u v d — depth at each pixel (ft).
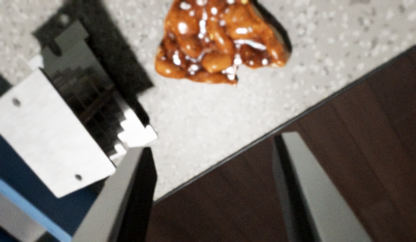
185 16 0.507
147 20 0.546
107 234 0.174
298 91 0.554
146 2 0.528
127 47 0.584
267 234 4.957
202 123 0.640
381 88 3.292
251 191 4.539
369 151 3.738
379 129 3.553
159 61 0.554
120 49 0.590
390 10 0.449
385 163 3.774
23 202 0.672
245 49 0.515
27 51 0.640
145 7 0.534
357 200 4.182
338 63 0.510
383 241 4.473
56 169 0.581
